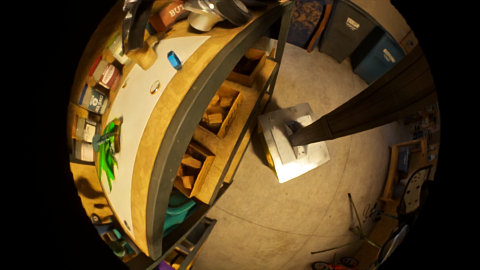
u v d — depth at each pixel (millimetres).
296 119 542
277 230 786
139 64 96
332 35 889
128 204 64
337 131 199
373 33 470
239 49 130
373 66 806
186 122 102
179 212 402
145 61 100
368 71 952
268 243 743
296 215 821
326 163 931
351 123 146
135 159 82
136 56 79
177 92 99
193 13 82
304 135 353
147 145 86
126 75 127
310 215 809
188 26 144
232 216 838
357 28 532
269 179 922
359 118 125
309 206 837
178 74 106
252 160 965
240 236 775
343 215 759
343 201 810
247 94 506
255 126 885
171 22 149
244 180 925
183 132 103
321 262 531
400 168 537
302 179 909
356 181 852
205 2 69
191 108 101
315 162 498
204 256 660
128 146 85
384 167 835
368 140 956
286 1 187
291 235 758
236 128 469
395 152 706
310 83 1141
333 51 1122
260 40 742
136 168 80
